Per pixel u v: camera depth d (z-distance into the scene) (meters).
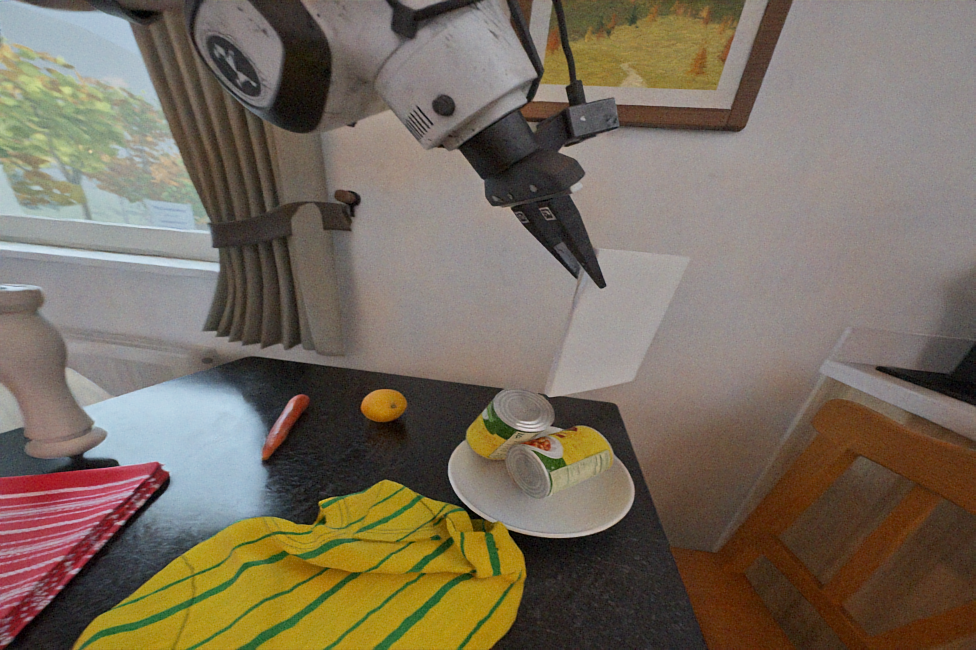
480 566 0.275
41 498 0.318
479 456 0.437
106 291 0.889
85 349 0.846
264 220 0.621
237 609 0.243
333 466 0.414
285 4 0.166
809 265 0.631
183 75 0.544
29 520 0.295
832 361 0.674
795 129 0.553
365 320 0.814
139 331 0.929
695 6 0.498
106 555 0.280
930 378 0.567
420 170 0.659
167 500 0.341
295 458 0.422
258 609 0.241
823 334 0.677
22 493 0.319
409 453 0.453
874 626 0.516
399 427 0.515
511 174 0.232
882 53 0.503
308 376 0.672
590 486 0.406
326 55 0.184
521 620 0.258
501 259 0.708
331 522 0.318
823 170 0.570
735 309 0.682
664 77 0.536
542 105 0.570
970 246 0.584
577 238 0.263
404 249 0.729
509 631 0.250
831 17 0.495
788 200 0.594
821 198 0.586
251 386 0.607
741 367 0.729
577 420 0.588
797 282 0.645
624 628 0.259
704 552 0.625
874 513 0.549
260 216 0.611
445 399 0.624
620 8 0.511
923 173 0.553
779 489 0.544
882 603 0.511
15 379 0.324
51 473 0.338
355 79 0.210
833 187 0.577
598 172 0.618
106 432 0.399
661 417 0.807
